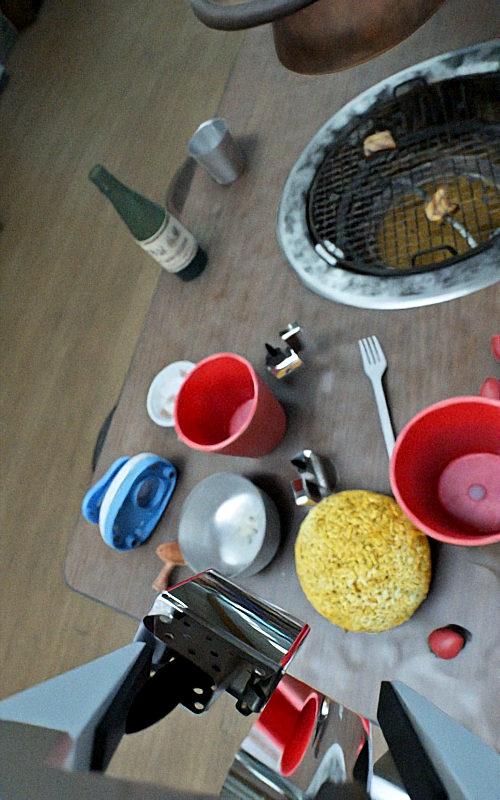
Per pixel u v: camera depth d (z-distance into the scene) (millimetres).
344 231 663
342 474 481
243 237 697
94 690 78
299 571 393
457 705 360
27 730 60
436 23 651
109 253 2262
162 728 1239
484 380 442
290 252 632
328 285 577
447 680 370
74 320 2209
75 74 3524
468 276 486
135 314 1977
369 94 665
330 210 721
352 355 526
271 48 853
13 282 2699
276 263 642
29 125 3630
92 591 599
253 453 511
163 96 2586
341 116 679
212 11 354
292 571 472
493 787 67
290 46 403
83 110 3138
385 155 677
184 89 2488
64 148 3051
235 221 720
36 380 2188
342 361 530
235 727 1142
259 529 500
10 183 3347
